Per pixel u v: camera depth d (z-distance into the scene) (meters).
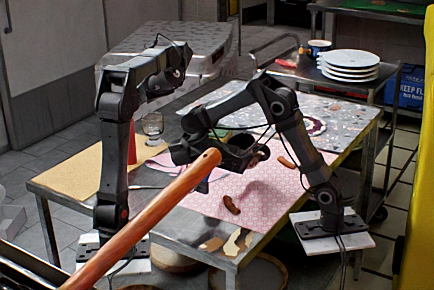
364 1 4.217
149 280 2.215
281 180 1.747
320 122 2.122
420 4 4.152
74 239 3.016
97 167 1.840
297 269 2.260
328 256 2.331
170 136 2.056
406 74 4.106
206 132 1.515
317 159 1.397
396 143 4.013
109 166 1.333
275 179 1.753
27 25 3.795
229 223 1.540
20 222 3.107
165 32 3.147
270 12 7.163
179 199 0.779
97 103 1.297
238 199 1.651
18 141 3.969
